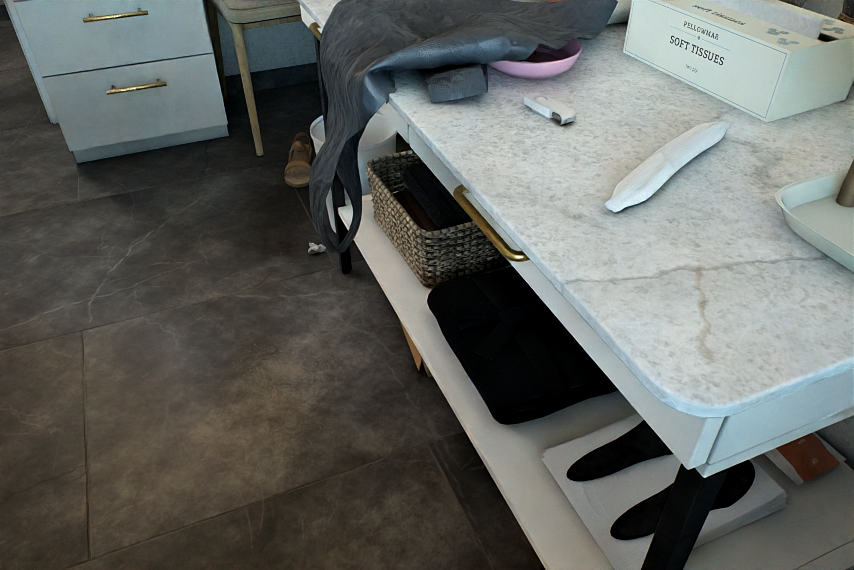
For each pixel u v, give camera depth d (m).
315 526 1.145
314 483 1.211
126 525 1.148
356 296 1.620
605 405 1.093
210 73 2.074
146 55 1.972
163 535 1.133
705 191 0.558
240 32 1.940
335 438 1.289
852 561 0.884
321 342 1.497
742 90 0.671
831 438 1.064
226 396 1.373
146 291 1.638
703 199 0.548
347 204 1.569
